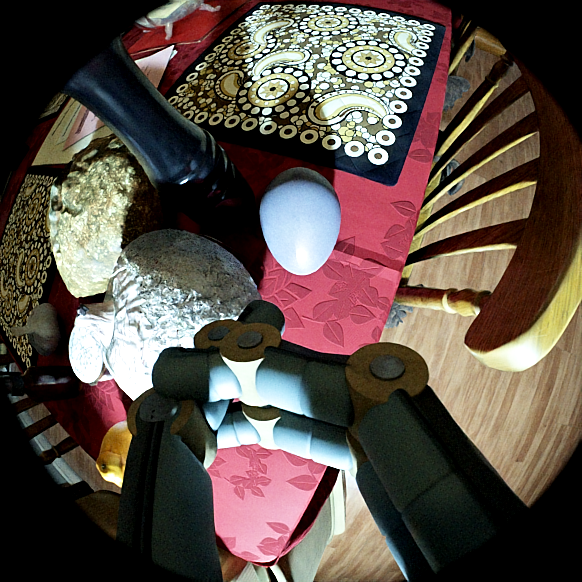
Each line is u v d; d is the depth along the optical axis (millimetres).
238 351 55
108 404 235
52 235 191
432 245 365
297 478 198
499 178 258
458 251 288
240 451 209
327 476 429
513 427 781
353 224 225
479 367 847
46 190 311
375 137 231
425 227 438
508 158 941
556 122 157
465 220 935
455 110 1012
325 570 780
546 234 150
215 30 314
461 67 1049
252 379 55
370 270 217
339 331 213
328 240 185
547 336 119
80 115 330
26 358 266
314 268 193
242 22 301
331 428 58
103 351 140
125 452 161
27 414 1128
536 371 800
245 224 240
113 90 86
